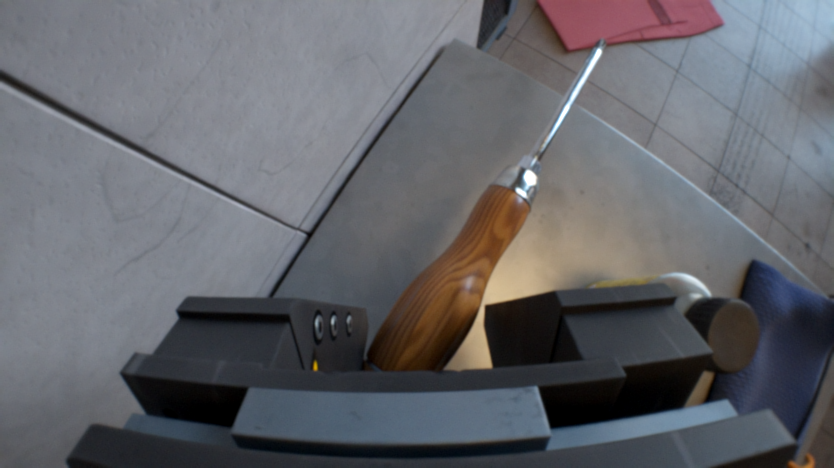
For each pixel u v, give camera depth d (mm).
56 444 135
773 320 248
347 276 297
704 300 146
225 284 225
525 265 289
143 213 132
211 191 166
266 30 137
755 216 1087
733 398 240
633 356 55
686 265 279
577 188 295
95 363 142
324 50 180
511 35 1245
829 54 1158
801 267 1042
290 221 264
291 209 255
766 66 1169
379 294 293
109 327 142
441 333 136
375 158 310
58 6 64
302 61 171
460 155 305
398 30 235
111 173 108
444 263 148
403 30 241
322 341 88
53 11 64
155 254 151
